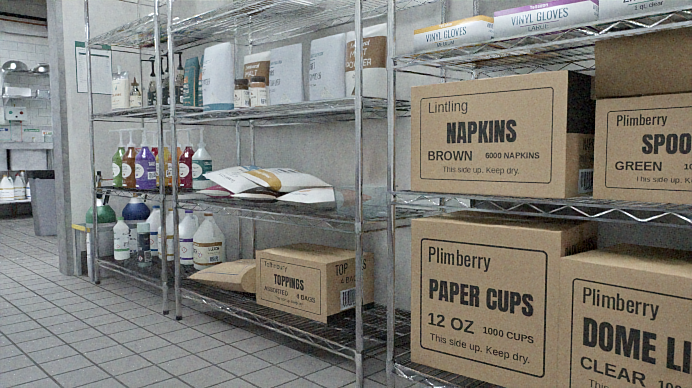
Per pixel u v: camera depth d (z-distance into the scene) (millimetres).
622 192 1255
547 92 1308
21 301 2909
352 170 2357
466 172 1473
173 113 2486
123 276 3491
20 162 6566
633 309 1191
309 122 2493
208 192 2486
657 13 1060
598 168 1293
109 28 3616
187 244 3028
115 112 3005
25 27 7078
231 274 2364
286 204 2303
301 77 2372
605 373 1247
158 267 2987
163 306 2654
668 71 1162
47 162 6778
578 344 1293
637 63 1206
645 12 1120
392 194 1575
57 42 3395
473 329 1483
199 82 2874
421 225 1564
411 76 2100
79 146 3525
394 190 1580
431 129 1542
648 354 1173
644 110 1209
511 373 1424
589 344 1272
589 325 1270
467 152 1467
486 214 1697
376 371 1953
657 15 1104
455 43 1453
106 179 3474
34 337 2335
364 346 2206
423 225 1560
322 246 2318
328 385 1837
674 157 1169
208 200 2499
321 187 2300
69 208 3495
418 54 1513
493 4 1836
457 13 1938
